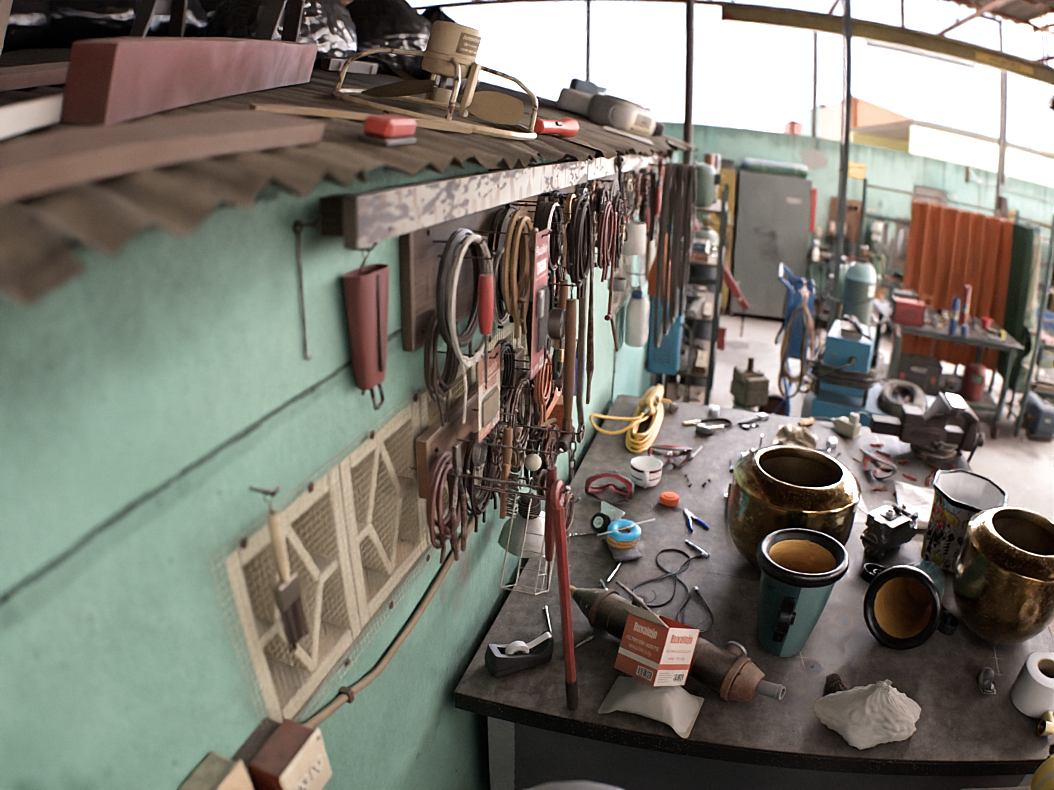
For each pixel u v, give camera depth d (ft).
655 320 10.139
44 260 1.092
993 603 4.652
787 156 25.561
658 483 7.951
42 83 2.806
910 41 14.689
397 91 4.146
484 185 3.781
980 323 17.603
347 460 3.333
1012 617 4.530
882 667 4.923
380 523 4.030
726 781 5.046
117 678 1.867
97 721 1.758
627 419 9.124
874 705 4.111
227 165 1.795
